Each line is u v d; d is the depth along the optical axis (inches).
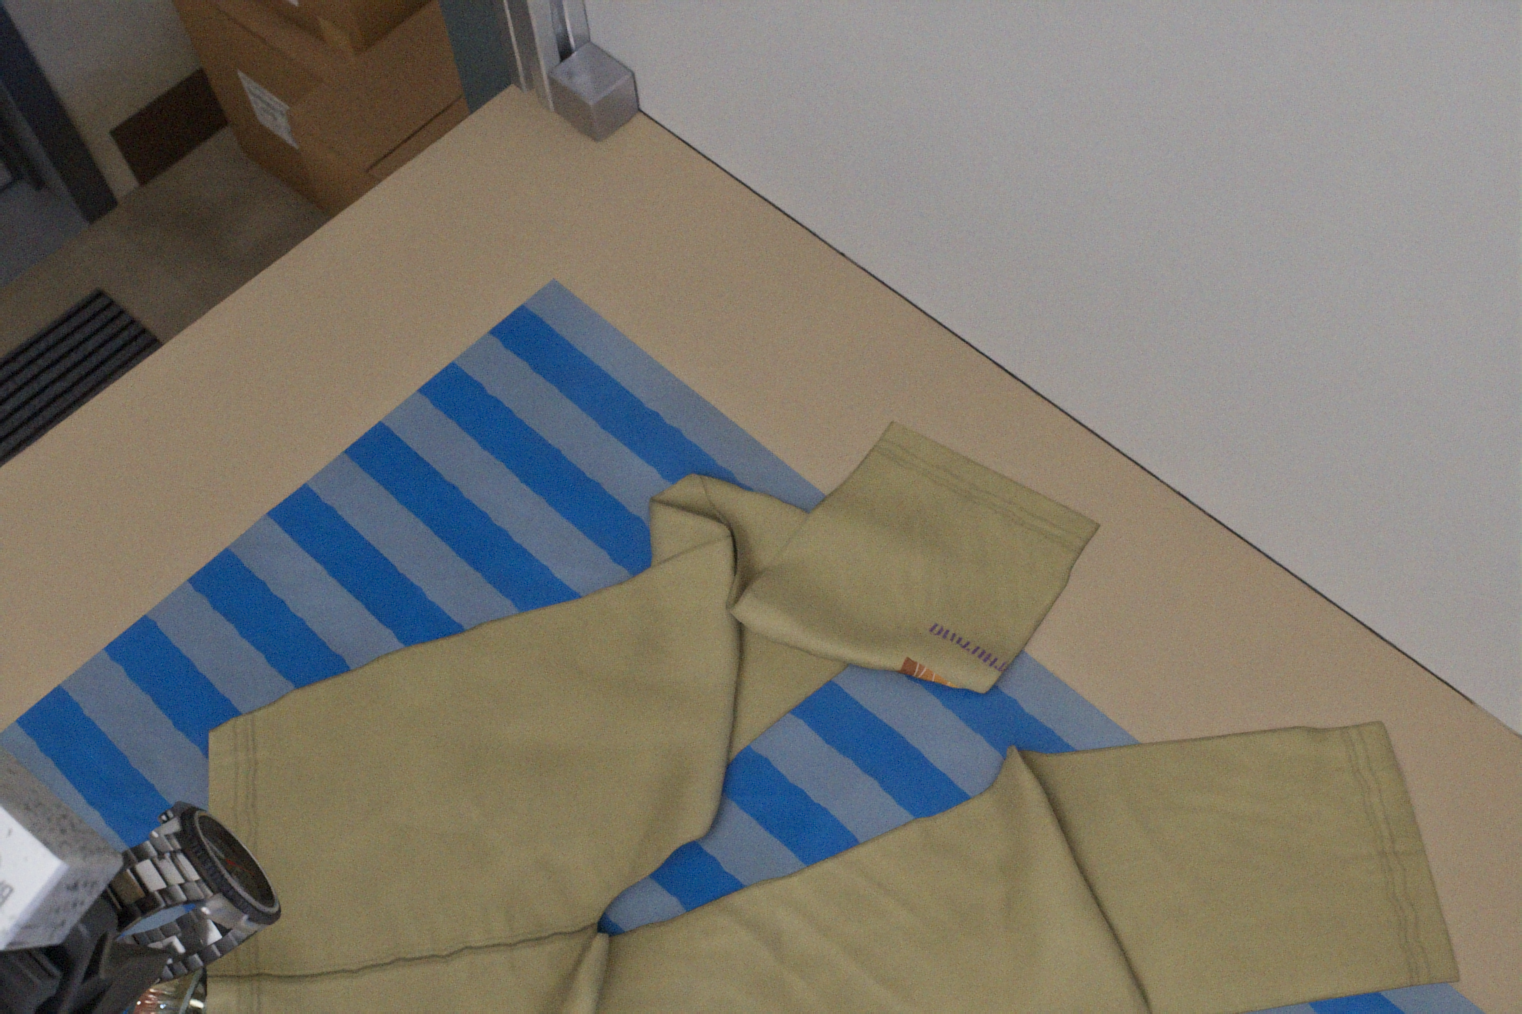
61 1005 16.36
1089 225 30.48
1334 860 30.44
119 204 83.41
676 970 29.45
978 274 34.36
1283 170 25.91
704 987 29.32
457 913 30.18
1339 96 24.05
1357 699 32.14
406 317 37.19
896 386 36.03
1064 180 30.09
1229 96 25.65
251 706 32.41
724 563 32.57
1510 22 21.16
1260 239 27.38
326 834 30.97
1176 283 29.80
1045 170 30.30
